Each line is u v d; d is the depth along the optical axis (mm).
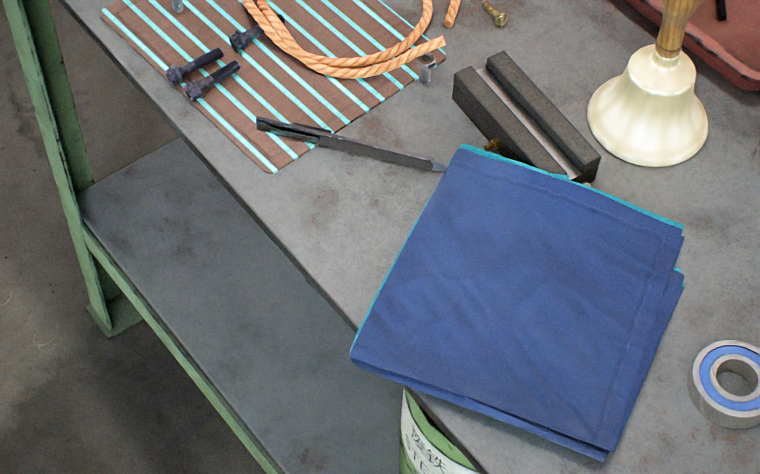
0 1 2059
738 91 905
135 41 917
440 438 1146
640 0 917
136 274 1468
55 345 1695
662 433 749
